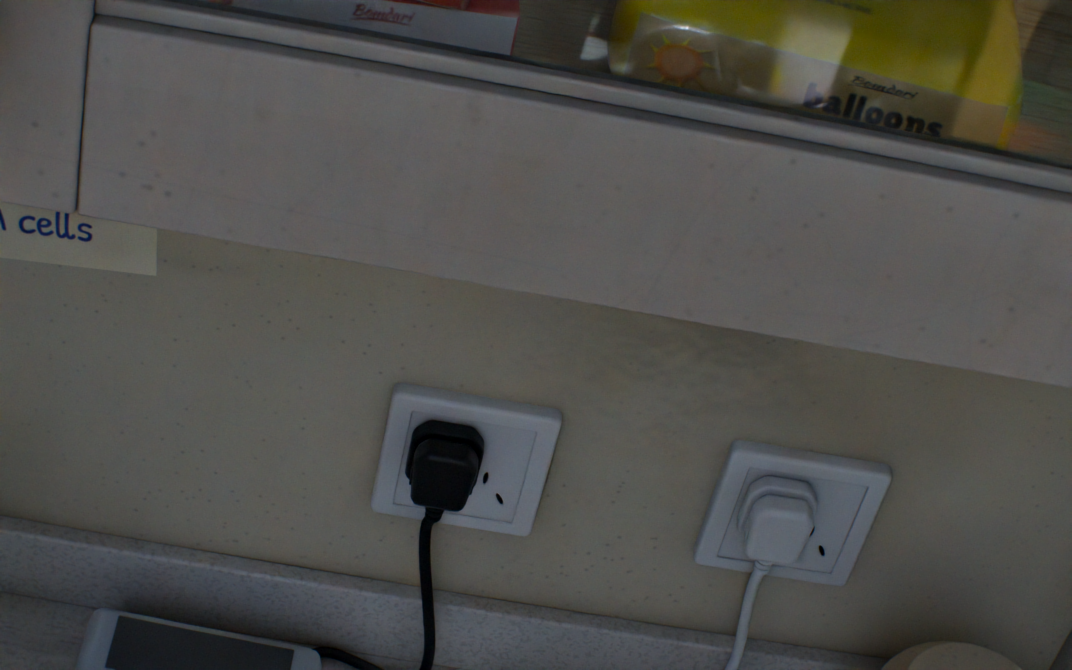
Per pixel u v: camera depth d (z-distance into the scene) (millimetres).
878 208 486
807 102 534
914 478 1054
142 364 1024
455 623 1120
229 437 1054
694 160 479
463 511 1070
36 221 968
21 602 1119
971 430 1031
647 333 999
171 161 485
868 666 1136
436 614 1116
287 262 979
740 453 1035
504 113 473
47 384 1036
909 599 1113
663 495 1068
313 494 1078
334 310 997
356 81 469
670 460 1052
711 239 494
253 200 492
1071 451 1038
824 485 1049
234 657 1031
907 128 535
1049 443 1035
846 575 1089
